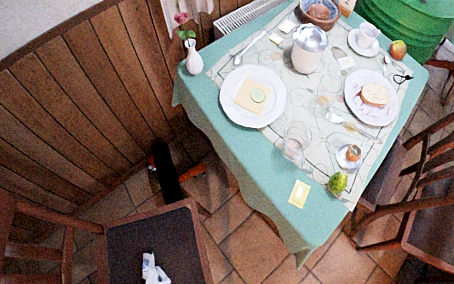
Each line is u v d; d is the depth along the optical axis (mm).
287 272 977
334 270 997
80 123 722
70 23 536
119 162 1007
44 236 782
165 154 1048
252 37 895
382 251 1064
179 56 967
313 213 542
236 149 625
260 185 574
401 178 1348
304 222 526
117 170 1024
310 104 746
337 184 541
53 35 507
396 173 915
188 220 711
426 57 1172
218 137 668
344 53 906
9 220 308
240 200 1182
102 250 580
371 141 686
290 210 542
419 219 781
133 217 680
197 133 1387
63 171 742
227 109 676
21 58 452
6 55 414
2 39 391
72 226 504
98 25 614
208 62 797
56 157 687
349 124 700
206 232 1050
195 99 705
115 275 536
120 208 1025
